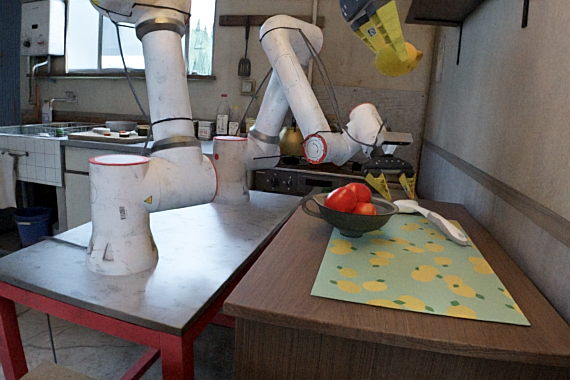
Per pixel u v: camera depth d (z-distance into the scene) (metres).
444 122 1.445
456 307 0.454
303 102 1.003
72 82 2.443
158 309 0.588
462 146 1.118
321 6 1.987
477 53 1.023
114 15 0.744
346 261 0.580
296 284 0.501
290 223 0.759
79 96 2.450
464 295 0.487
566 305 0.439
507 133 0.740
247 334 0.458
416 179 2.059
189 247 0.853
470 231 0.785
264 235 0.969
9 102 2.775
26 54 2.309
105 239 0.685
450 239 0.715
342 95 2.057
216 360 1.489
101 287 0.636
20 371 0.713
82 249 0.785
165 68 0.781
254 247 0.884
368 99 2.029
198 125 2.214
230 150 1.204
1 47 2.696
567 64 0.497
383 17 0.436
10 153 1.880
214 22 2.164
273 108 1.251
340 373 0.440
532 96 0.624
